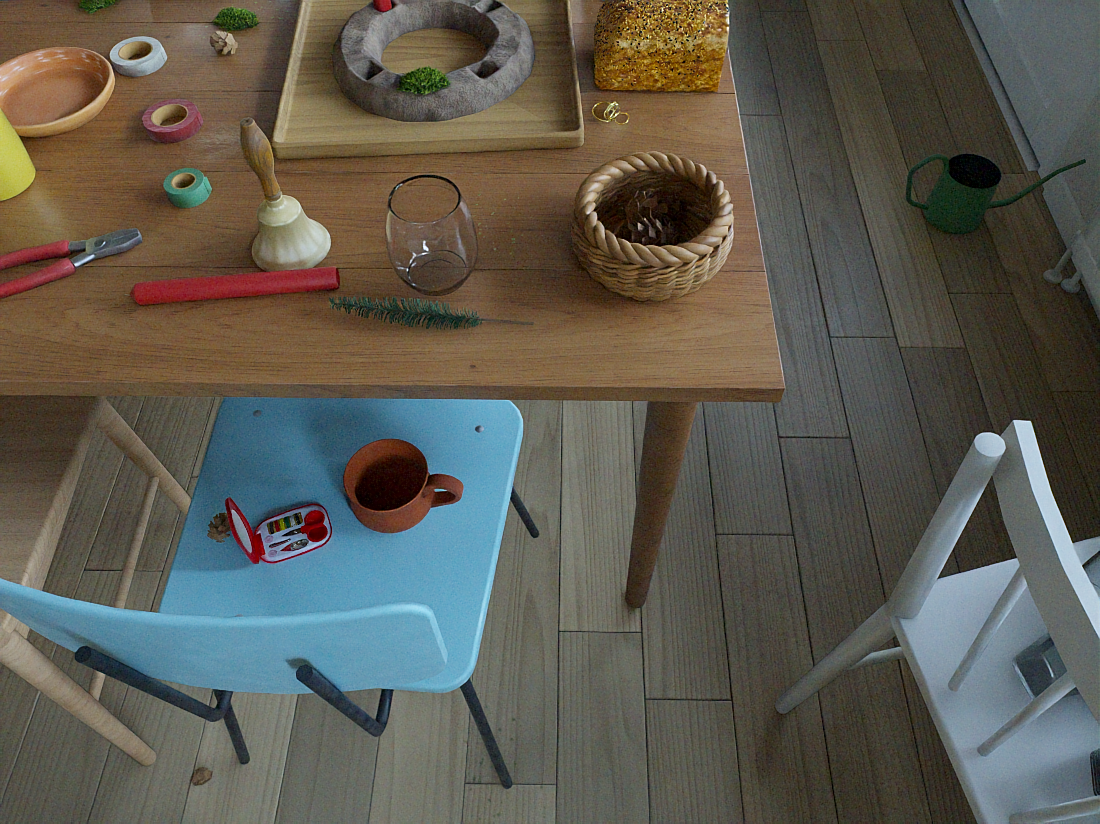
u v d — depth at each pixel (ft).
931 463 5.246
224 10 3.704
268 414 3.700
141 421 5.460
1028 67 6.962
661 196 2.878
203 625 2.033
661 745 4.315
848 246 6.306
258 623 2.033
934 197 6.322
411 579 3.262
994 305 5.969
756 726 4.365
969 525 5.003
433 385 2.611
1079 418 5.426
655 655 4.577
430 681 3.040
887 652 3.893
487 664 4.555
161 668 2.375
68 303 2.808
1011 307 5.958
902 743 4.313
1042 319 5.894
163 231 2.997
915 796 4.172
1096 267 5.406
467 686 3.411
